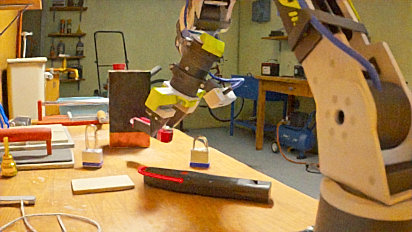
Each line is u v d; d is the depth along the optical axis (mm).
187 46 578
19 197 446
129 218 445
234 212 482
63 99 1710
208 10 545
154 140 918
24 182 535
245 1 5099
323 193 232
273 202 520
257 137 4019
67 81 4226
